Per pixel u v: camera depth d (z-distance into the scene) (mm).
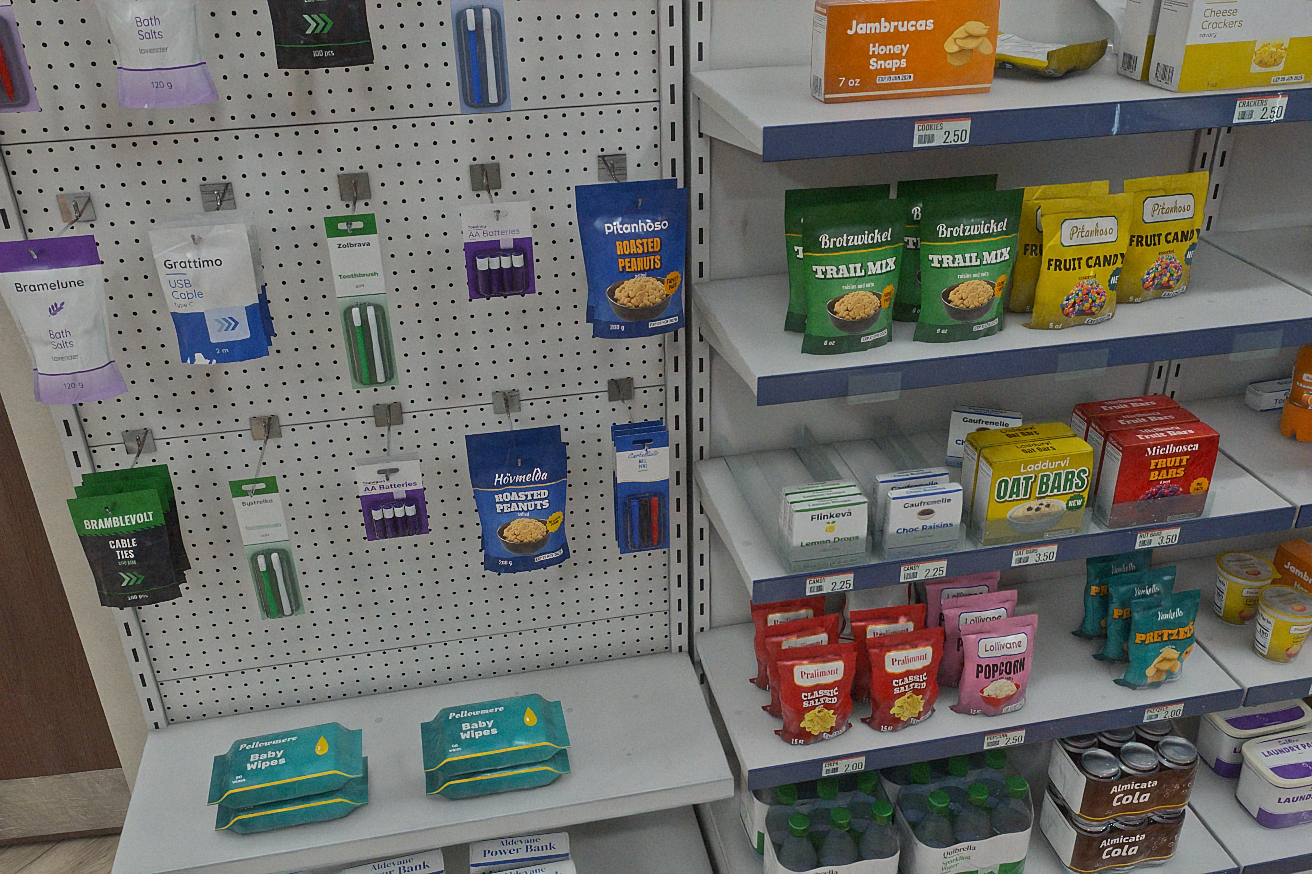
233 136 1478
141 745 1952
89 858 2250
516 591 1892
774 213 1674
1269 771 1924
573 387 1740
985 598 1799
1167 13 1357
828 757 1717
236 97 1458
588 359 1723
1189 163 1770
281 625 1833
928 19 1330
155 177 1483
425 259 1603
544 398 1740
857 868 1752
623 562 1908
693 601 1965
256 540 1566
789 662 1686
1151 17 1388
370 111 1497
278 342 1617
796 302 1499
